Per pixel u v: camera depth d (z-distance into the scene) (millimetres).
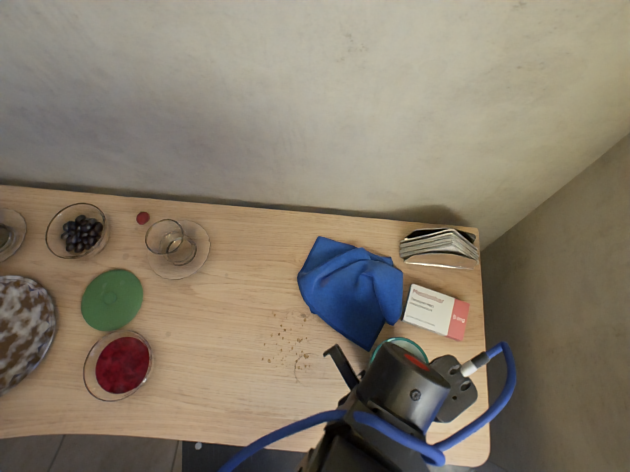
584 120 525
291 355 735
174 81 523
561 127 543
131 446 1294
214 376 716
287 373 722
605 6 370
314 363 731
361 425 294
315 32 428
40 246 800
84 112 607
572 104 499
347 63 465
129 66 503
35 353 707
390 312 754
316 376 722
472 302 784
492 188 723
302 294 764
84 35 460
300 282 773
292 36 436
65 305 756
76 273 781
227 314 760
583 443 579
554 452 645
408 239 807
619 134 546
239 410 696
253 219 838
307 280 767
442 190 747
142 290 766
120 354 700
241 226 831
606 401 538
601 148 580
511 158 625
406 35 421
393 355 331
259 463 1276
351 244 823
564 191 689
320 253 810
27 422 682
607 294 554
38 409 688
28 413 687
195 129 625
